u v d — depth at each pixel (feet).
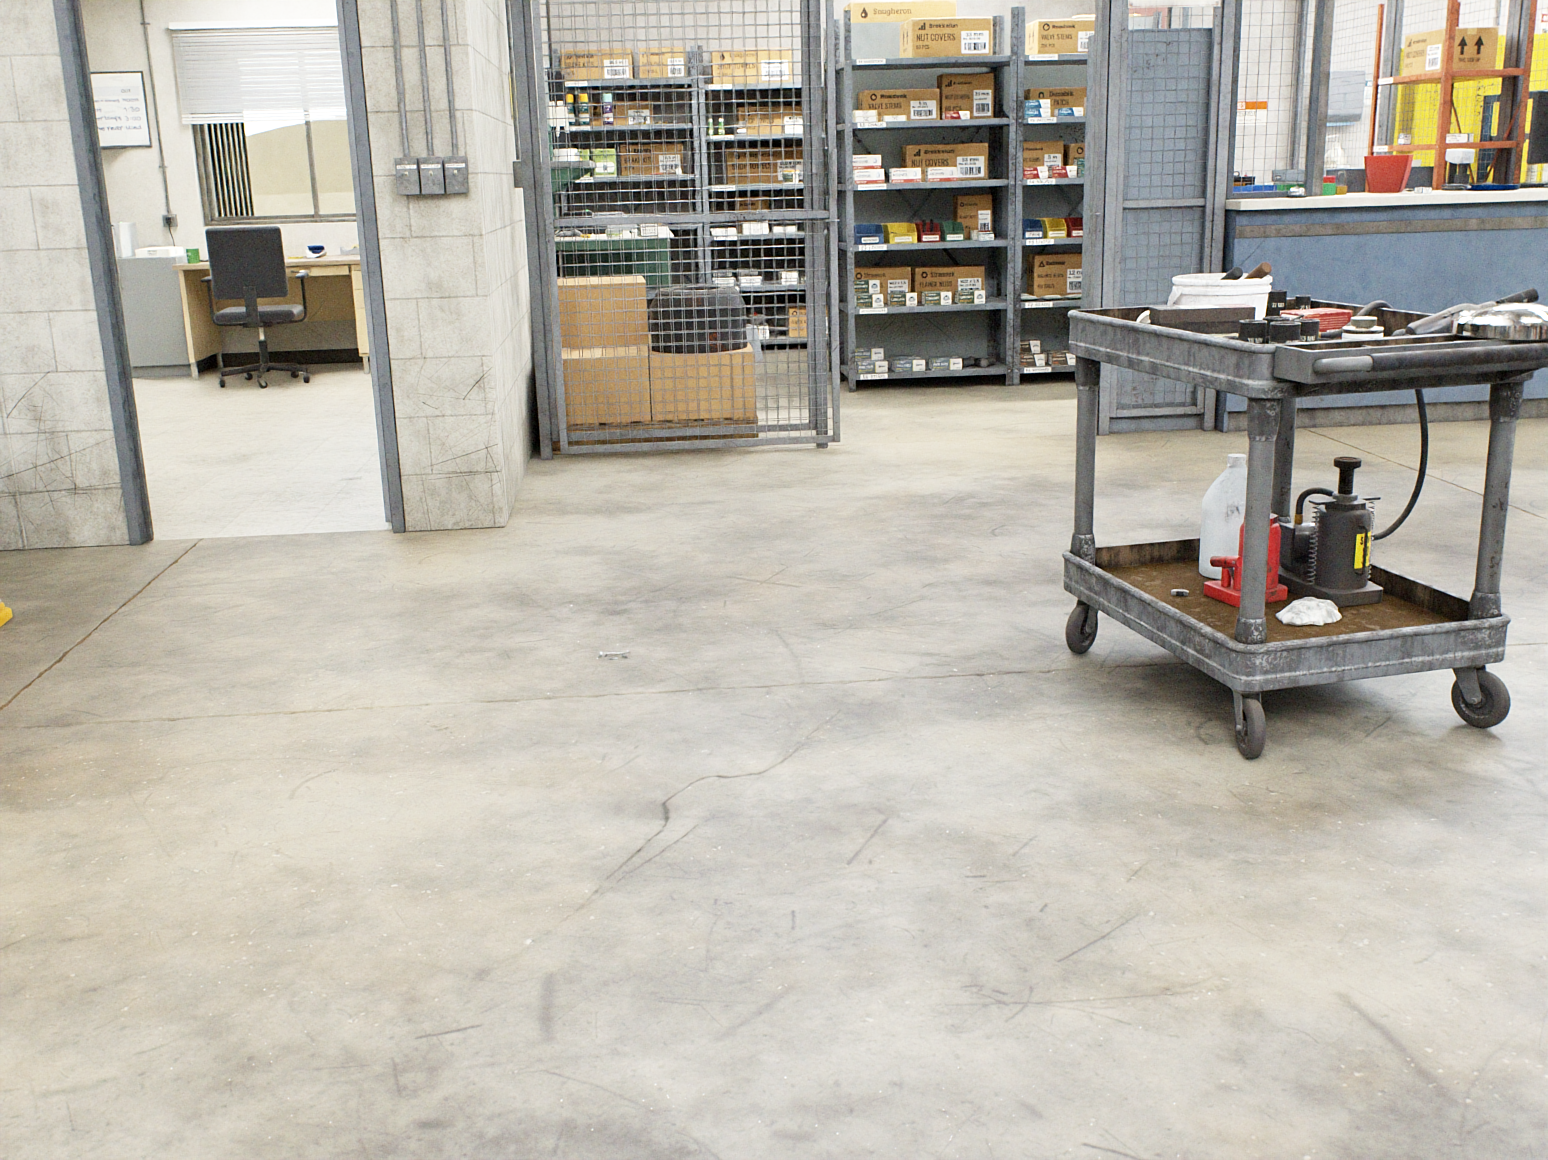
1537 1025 6.919
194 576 15.684
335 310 33.684
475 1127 6.406
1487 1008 7.068
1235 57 21.003
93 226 16.215
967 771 10.022
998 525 16.855
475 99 16.485
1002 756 10.259
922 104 26.779
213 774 10.359
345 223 33.375
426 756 10.569
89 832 9.480
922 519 17.253
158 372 32.547
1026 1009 7.176
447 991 7.490
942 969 7.557
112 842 9.324
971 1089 6.567
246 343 33.859
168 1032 7.200
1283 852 8.717
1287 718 10.797
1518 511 16.779
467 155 16.380
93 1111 6.598
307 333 33.915
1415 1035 6.869
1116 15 20.693
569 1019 7.208
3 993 7.597
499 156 19.130
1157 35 20.994
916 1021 7.103
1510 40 25.797
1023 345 27.802
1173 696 11.310
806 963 7.653
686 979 7.535
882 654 12.493
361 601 14.553
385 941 8.003
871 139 27.654
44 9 15.660
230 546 16.954
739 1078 6.697
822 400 21.611
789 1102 6.514
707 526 17.227
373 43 16.010
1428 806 9.273
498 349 17.713
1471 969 7.410
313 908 8.393
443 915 8.268
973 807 9.456
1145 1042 6.878
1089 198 22.164
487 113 17.799
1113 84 20.927
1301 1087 6.511
